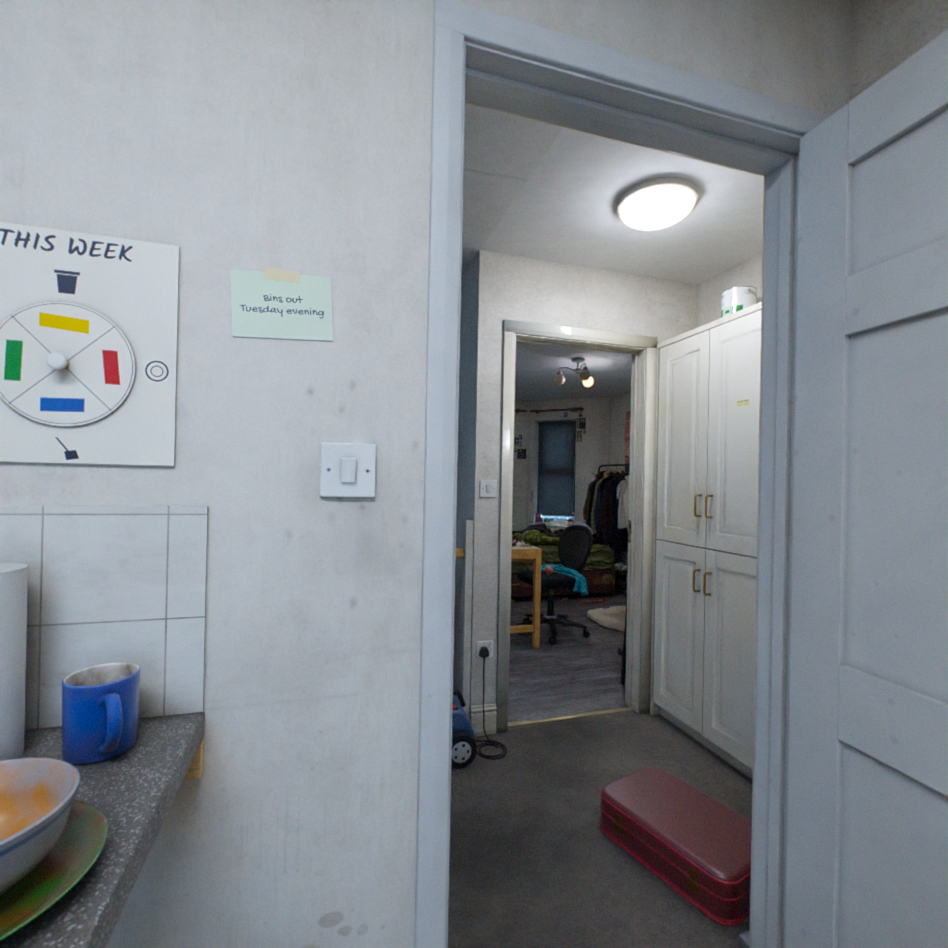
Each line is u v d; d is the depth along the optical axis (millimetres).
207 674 731
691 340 2452
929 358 817
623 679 3084
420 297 820
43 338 665
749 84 1013
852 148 935
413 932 820
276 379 757
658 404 2698
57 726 672
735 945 1350
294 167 764
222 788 737
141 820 495
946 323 795
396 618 810
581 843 1721
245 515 745
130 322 697
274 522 757
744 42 1009
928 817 805
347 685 788
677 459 2537
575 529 4306
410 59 815
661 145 1081
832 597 955
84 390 679
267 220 753
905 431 850
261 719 752
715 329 2302
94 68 689
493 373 2464
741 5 1006
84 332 678
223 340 736
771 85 1029
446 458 820
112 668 655
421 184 820
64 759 588
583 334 2587
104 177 693
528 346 4168
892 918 854
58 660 672
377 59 799
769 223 1166
